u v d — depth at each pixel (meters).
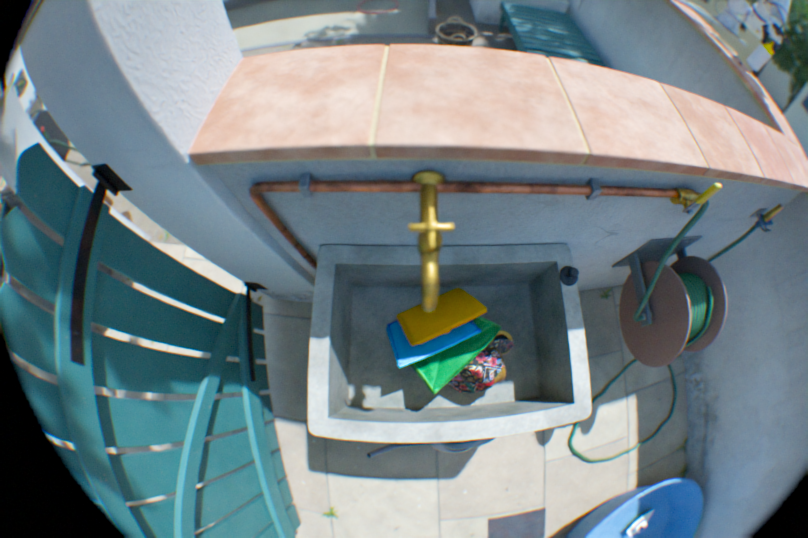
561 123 0.404
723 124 0.489
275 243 0.669
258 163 0.405
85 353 0.199
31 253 0.123
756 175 0.421
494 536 0.709
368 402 0.680
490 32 2.371
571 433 0.959
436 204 0.429
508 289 0.866
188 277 0.635
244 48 2.137
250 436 0.659
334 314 0.626
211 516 0.287
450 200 0.522
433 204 0.425
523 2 2.242
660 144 0.411
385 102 0.398
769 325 0.625
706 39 0.927
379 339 0.770
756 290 0.741
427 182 0.439
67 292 0.197
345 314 0.730
